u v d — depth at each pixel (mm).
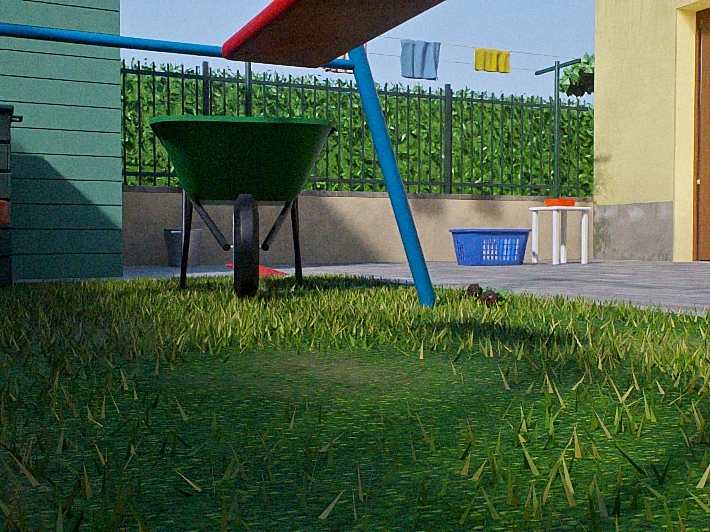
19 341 1536
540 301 2344
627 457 660
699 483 636
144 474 671
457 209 7199
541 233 7586
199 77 6303
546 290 3061
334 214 6705
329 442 773
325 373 1171
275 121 2499
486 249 5893
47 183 4052
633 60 7335
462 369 1205
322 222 6662
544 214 7596
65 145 4084
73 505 594
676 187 6938
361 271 4894
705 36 6903
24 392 1034
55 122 4062
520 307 2243
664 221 7013
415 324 1842
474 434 805
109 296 2509
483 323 1863
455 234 6031
